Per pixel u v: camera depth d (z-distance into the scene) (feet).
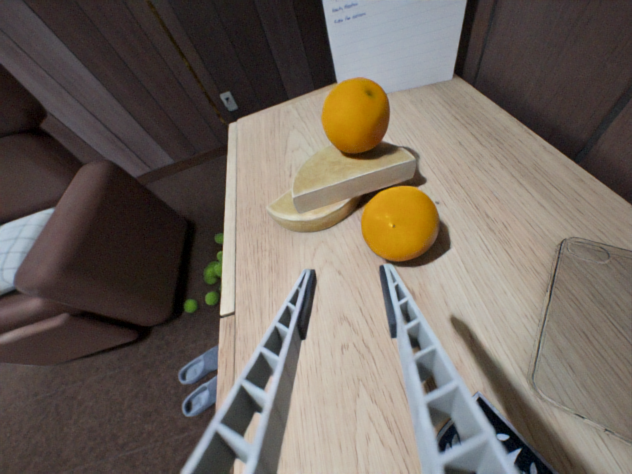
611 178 0.790
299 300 0.279
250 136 1.464
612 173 0.783
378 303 0.738
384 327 0.697
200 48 4.601
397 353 0.654
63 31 4.057
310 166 0.879
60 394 3.769
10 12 3.778
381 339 0.682
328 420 0.610
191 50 4.597
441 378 0.197
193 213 5.413
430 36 1.135
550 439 0.502
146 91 4.962
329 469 0.560
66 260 2.565
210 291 4.144
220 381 0.733
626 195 0.765
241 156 1.368
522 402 0.543
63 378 3.912
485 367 0.592
